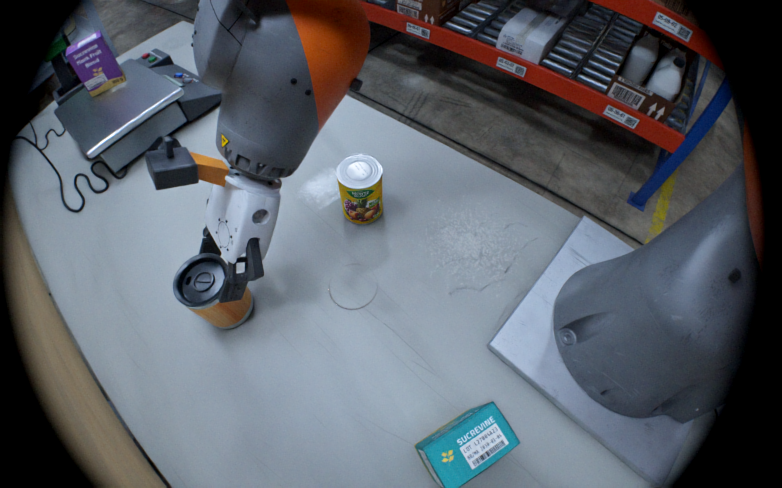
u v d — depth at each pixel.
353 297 0.529
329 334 0.498
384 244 0.580
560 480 0.389
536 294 0.508
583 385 0.427
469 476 0.301
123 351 0.481
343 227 0.600
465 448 0.315
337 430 0.429
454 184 0.651
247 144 0.324
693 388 0.348
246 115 0.310
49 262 0.564
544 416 0.433
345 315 0.514
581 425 0.417
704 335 0.280
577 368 0.430
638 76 1.431
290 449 0.416
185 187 0.656
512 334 0.476
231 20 0.248
